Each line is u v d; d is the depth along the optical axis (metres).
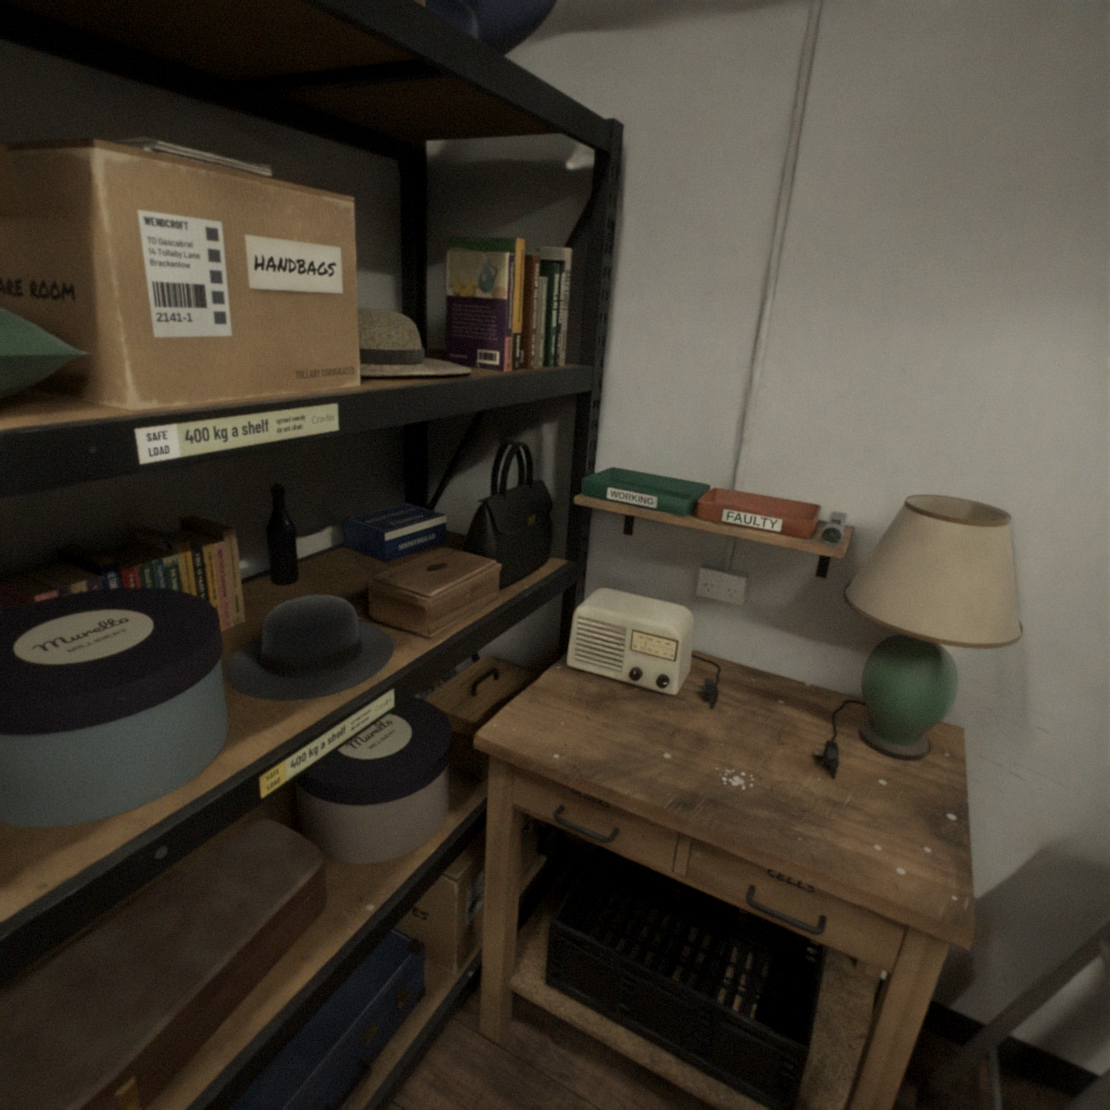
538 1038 1.711
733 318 1.536
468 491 2.026
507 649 2.124
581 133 1.340
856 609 1.323
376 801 1.382
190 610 0.995
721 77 1.417
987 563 1.203
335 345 0.980
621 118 1.532
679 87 1.459
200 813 0.876
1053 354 1.282
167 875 1.381
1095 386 1.266
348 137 1.528
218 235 0.786
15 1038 0.954
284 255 0.871
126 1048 0.950
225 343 0.824
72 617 0.953
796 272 1.450
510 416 1.886
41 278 0.749
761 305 1.501
